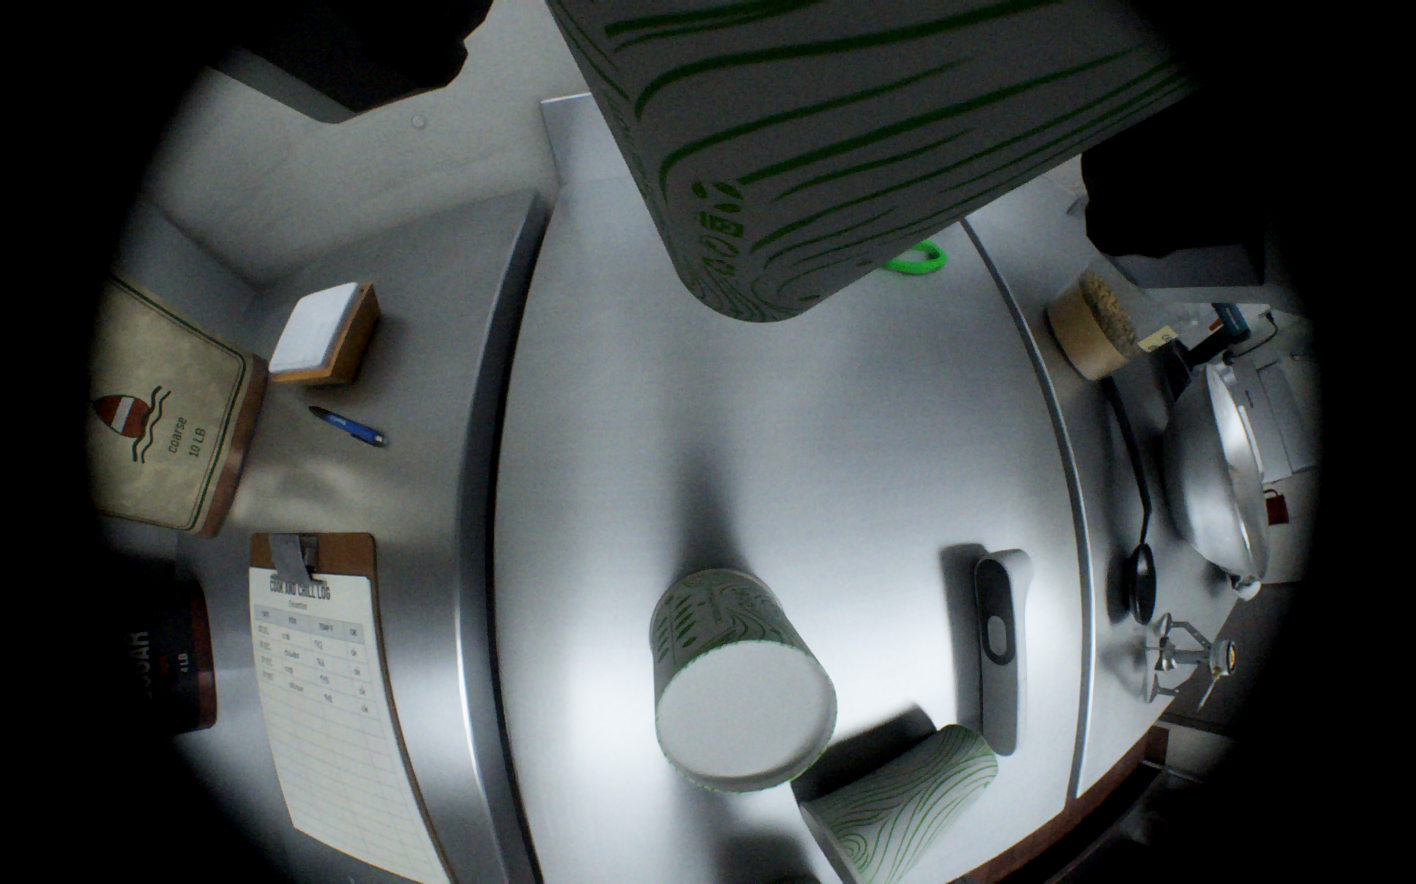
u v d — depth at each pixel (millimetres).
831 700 82
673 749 77
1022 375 251
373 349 233
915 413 231
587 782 141
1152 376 282
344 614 155
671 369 233
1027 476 218
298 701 118
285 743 97
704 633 98
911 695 165
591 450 213
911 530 203
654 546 196
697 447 216
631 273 261
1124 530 201
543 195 327
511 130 241
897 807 99
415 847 92
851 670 173
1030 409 239
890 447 221
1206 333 438
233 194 136
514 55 169
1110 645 161
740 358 238
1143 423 248
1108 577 185
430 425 213
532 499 201
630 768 148
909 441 223
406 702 145
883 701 165
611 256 267
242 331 243
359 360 225
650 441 216
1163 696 125
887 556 197
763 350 241
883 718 161
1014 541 200
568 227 279
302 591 153
